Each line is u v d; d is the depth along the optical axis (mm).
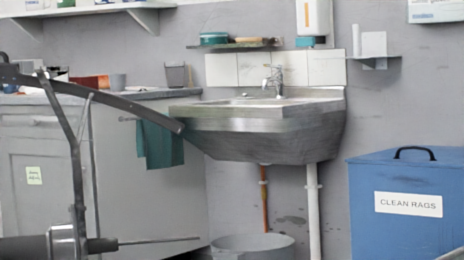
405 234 2453
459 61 2738
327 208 3102
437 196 2379
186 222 3340
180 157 3189
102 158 2988
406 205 2439
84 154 2961
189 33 3377
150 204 3180
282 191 3209
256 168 3267
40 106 3064
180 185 3306
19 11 3953
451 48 2749
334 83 3010
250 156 2966
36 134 3096
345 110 3001
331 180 3077
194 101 3356
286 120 2725
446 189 2361
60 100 2968
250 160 2997
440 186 2371
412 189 2422
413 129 2863
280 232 3236
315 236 3094
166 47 3456
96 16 3666
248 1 3191
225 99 3197
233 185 3343
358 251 2552
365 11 2912
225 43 3196
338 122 2967
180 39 3408
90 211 2980
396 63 2869
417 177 2408
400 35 2847
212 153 3056
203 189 3413
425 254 2424
